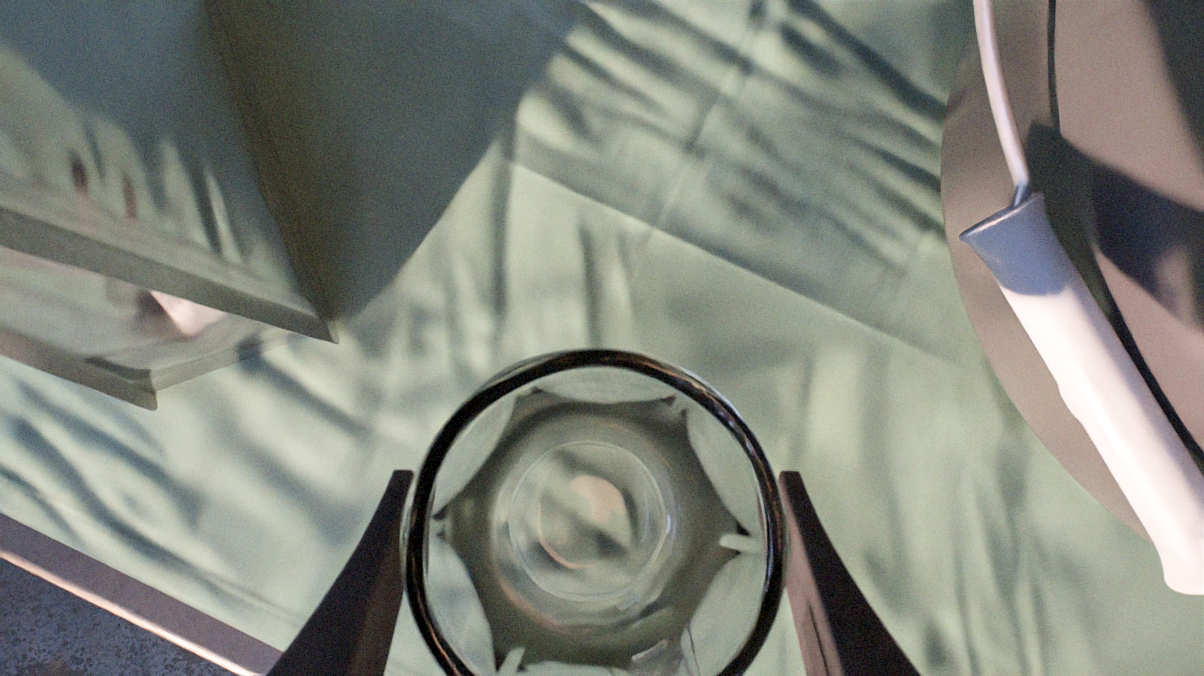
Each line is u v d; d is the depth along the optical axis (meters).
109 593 0.231
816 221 0.262
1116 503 0.213
